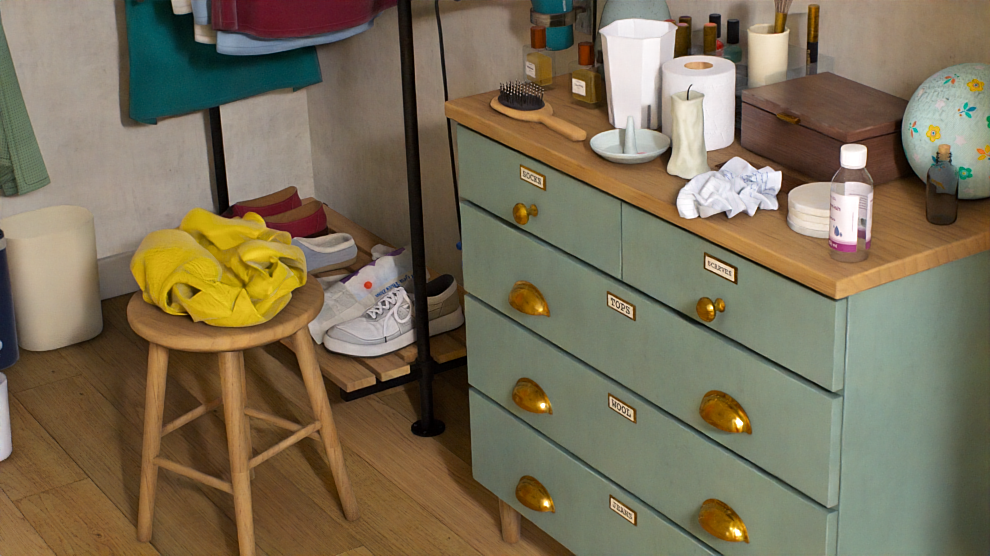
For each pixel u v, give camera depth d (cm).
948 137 231.0
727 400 243.6
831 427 227.2
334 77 420.3
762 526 244.7
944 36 254.8
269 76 407.7
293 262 301.9
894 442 234.5
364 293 362.1
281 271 295.9
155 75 389.3
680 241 244.7
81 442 357.4
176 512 331.2
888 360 228.7
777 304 230.3
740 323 237.8
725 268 237.3
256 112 429.5
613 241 258.5
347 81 415.1
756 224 234.8
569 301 272.5
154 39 386.2
